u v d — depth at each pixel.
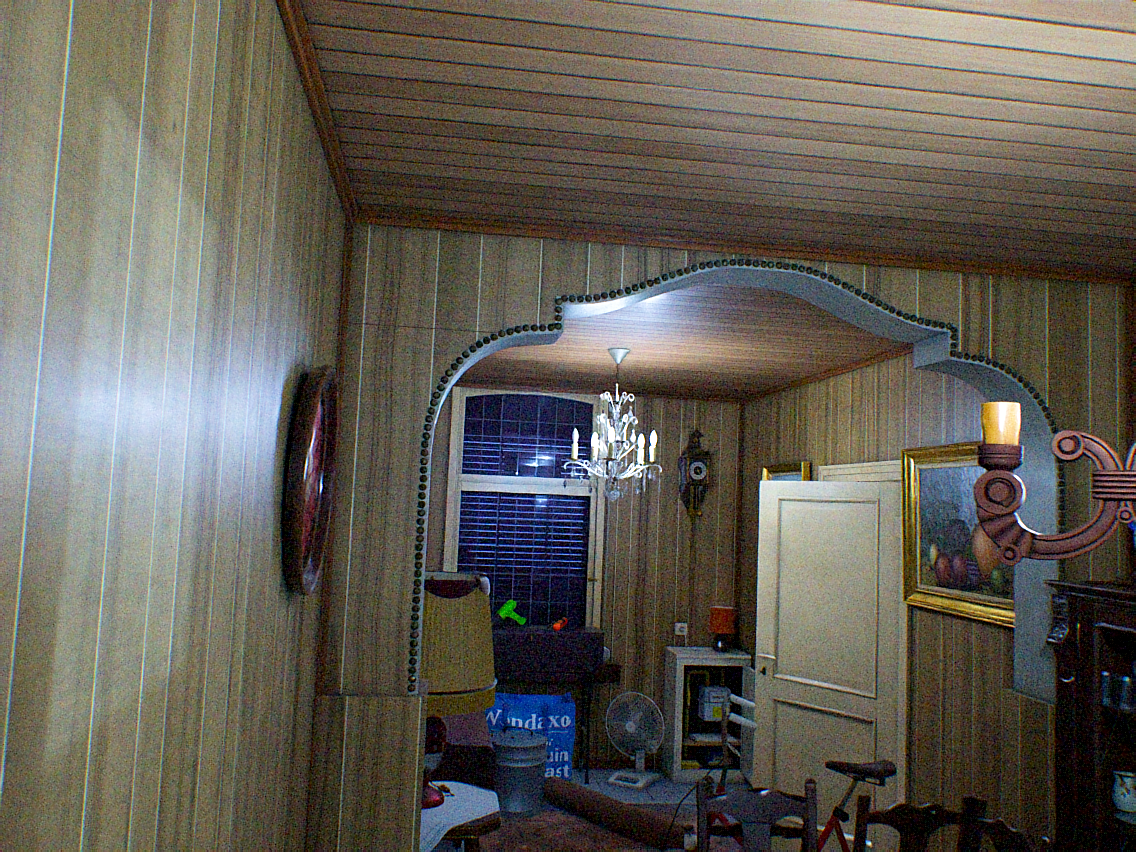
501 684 6.647
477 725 4.546
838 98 1.885
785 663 5.023
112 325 0.861
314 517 2.294
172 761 1.152
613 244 2.889
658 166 2.304
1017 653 3.190
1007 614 3.668
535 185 2.481
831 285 2.983
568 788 5.740
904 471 4.464
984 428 1.183
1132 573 3.045
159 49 0.953
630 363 5.529
